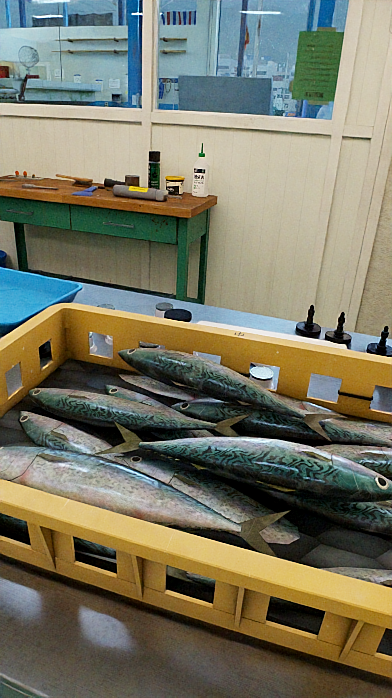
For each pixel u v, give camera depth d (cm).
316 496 47.6
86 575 42.9
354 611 32.3
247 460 49.0
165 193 235.2
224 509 48.9
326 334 92.5
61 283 106.0
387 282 251.0
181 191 255.5
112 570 43.6
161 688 36.3
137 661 38.1
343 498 47.1
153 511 43.6
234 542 47.1
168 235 236.5
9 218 265.8
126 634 40.1
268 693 36.3
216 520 44.2
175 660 38.3
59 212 252.9
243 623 39.2
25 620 40.7
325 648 37.5
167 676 37.1
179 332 70.9
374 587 33.3
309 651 38.3
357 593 32.8
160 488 45.4
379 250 245.7
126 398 67.1
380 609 31.8
